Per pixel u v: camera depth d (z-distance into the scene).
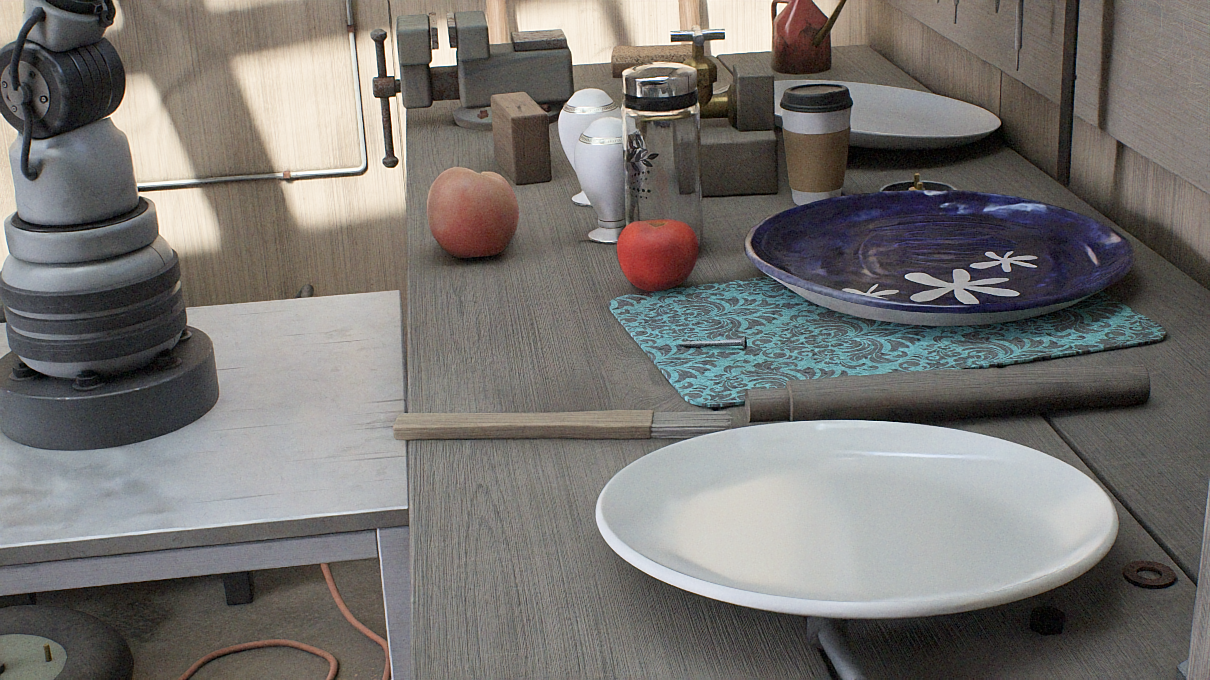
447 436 1.099
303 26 2.553
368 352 1.512
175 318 1.374
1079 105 1.493
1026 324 1.240
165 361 1.368
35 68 1.279
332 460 1.297
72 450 1.337
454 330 1.294
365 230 2.671
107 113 1.343
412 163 1.777
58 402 1.322
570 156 1.581
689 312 1.297
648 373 1.193
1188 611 0.859
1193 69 1.265
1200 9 1.246
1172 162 1.314
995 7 1.582
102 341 1.327
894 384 1.079
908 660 0.827
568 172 1.714
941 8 1.869
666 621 0.872
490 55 1.894
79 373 1.341
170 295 1.368
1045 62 1.567
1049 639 0.840
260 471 1.284
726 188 1.599
